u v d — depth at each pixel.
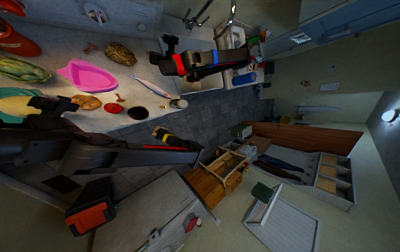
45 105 0.191
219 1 0.569
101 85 0.446
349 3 0.399
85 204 0.859
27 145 0.127
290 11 0.777
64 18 0.336
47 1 0.289
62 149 0.154
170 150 0.237
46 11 0.308
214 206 1.548
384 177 1.534
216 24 0.761
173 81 0.647
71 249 0.897
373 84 1.873
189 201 1.214
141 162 0.198
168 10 0.563
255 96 3.276
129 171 1.411
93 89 0.404
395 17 0.647
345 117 3.223
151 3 0.374
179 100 0.568
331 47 1.985
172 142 0.417
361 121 3.038
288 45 1.618
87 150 0.143
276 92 3.047
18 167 0.859
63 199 1.068
